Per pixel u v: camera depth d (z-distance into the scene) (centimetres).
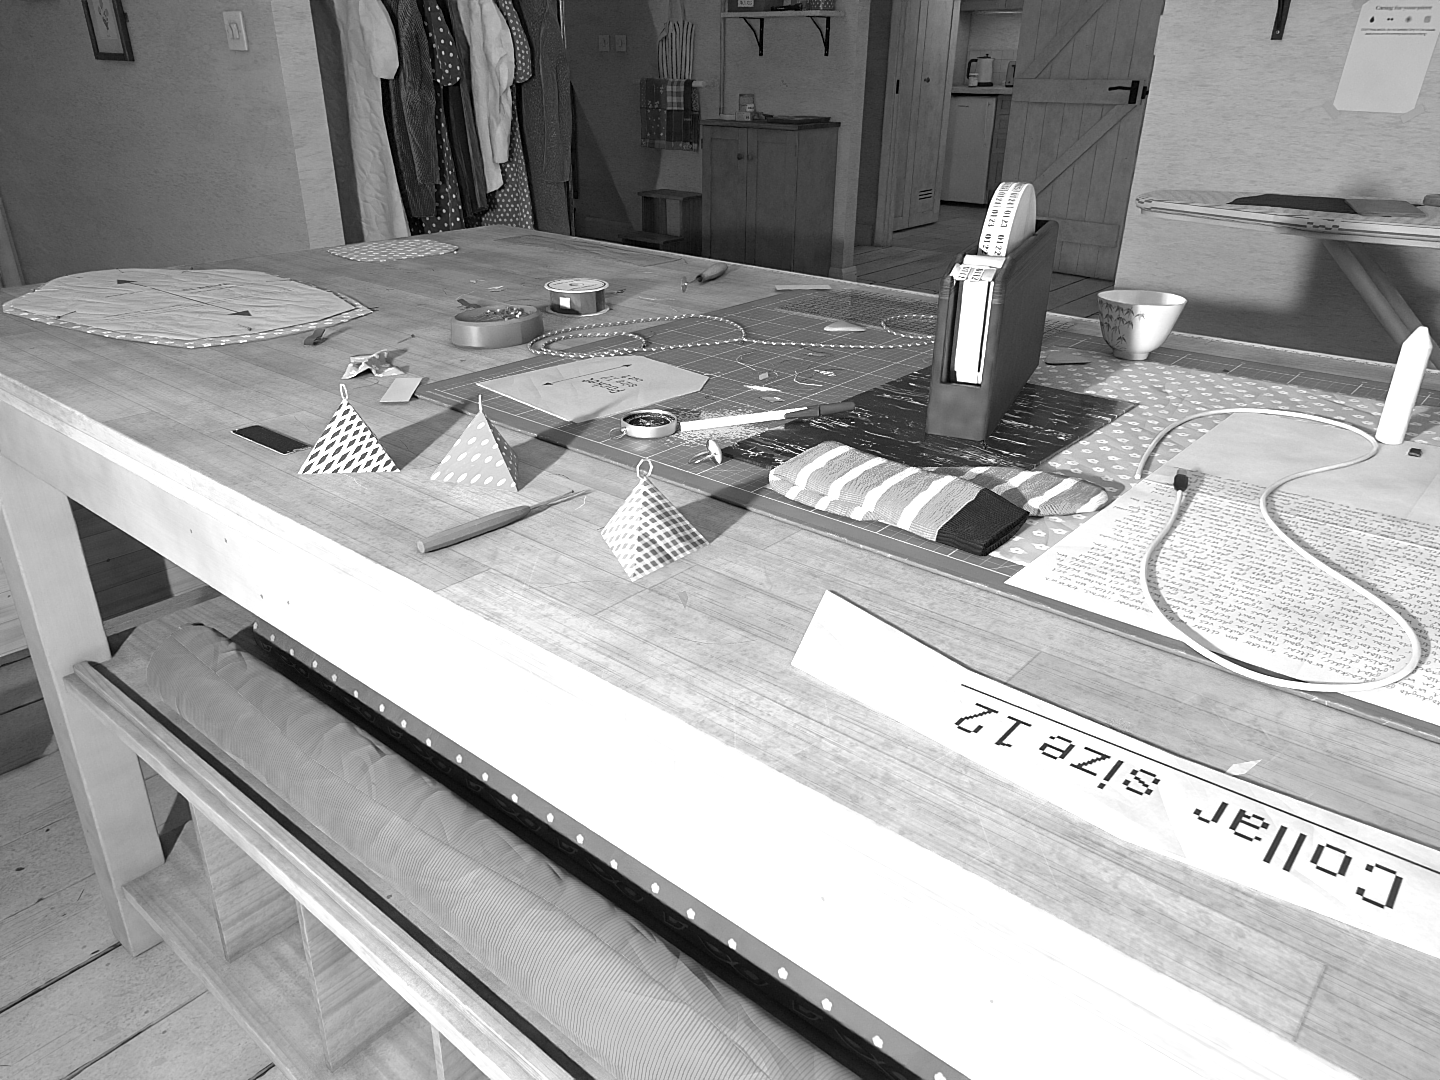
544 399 90.1
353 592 64.9
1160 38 250.9
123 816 145.2
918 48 718.2
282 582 82.4
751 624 55.8
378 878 101.5
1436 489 72.4
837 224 561.0
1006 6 840.2
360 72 285.0
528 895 86.4
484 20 300.0
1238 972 35.1
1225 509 69.2
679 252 608.7
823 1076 71.1
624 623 55.8
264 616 86.9
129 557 151.4
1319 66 232.7
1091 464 76.7
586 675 51.3
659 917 93.1
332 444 75.1
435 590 59.2
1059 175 605.0
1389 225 197.0
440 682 70.6
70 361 101.3
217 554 89.3
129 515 100.5
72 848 173.8
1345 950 36.0
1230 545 64.2
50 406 91.2
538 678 54.1
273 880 136.8
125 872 147.8
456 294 130.6
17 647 143.7
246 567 86.1
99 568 148.7
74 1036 141.5
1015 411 87.0
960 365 80.9
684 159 615.7
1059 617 56.7
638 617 56.4
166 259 332.4
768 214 545.3
